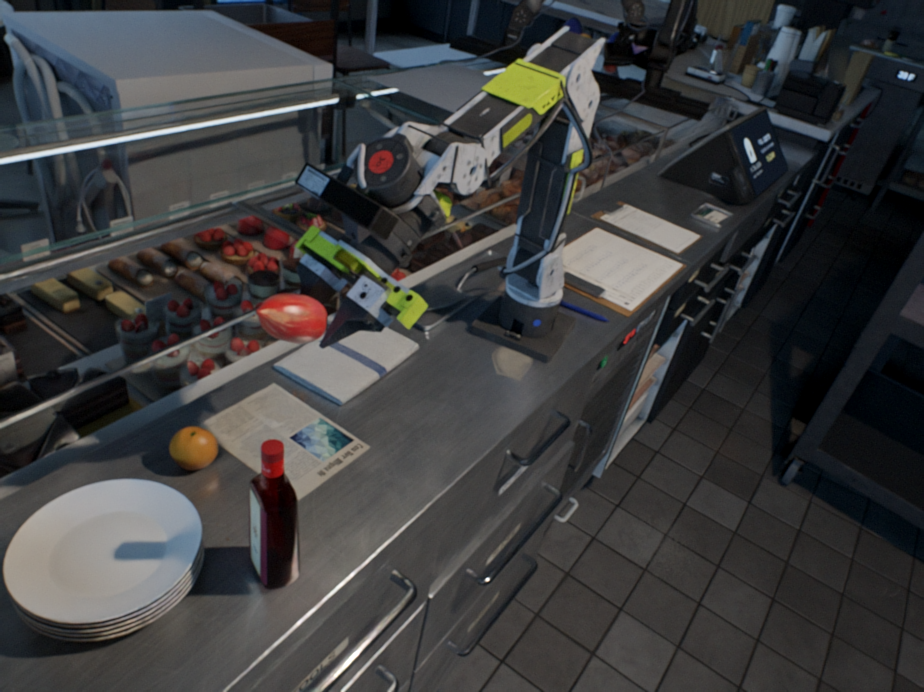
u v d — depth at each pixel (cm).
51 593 61.0
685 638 166.8
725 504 207.3
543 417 111.3
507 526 120.4
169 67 173.4
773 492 215.6
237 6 330.4
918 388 283.8
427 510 81.8
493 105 79.5
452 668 136.2
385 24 650.9
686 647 164.8
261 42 208.1
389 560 80.4
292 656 70.0
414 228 73.7
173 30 201.5
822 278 358.2
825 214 442.2
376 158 68.5
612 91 226.7
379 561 76.5
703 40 356.1
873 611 184.1
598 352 115.7
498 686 148.7
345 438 88.3
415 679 115.8
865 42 438.1
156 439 82.6
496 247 140.5
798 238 353.9
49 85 174.8
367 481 83.1
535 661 155.0
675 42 219.9
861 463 203.4
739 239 190.2
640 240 156.3
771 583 185.6
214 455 79.1
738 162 181.3
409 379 100.5
